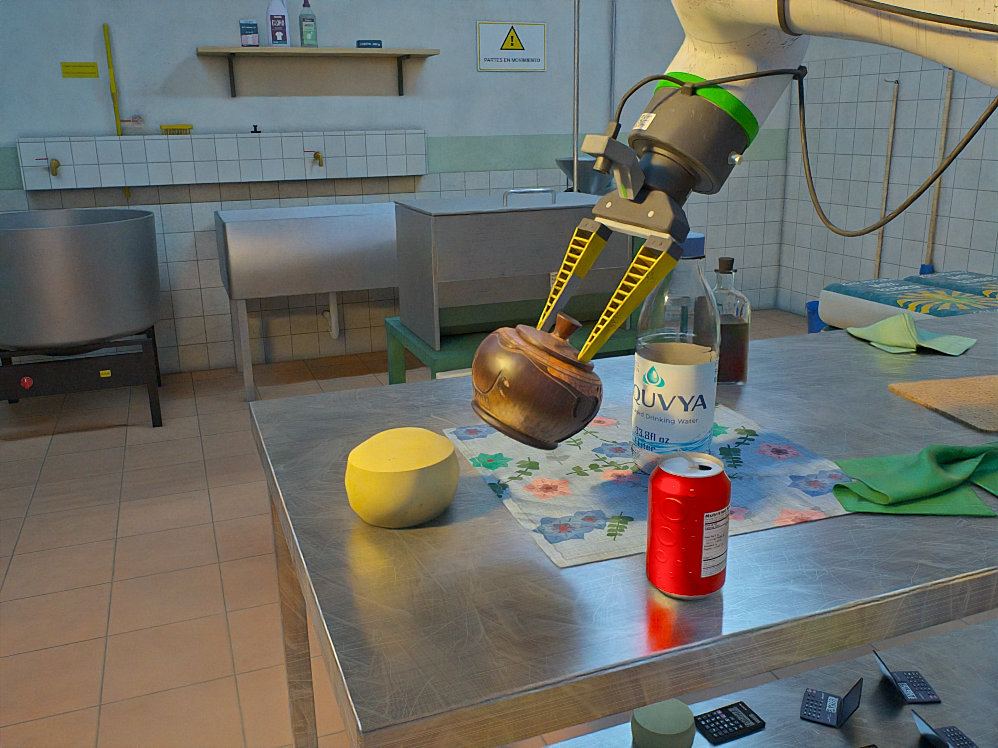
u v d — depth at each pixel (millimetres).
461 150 4937
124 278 3684
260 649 2202
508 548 802
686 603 706
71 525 2908
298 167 4547
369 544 814
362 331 4990
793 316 5749
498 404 773
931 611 740
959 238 4545
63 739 1890
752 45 748
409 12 4646
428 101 4801
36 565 2646
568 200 2768
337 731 1900
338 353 4972
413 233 2688
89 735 1901
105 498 3115
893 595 718
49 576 2579
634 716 1537
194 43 4317
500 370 766
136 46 4230
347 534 834
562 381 759
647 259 765
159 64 4285
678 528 687
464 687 606
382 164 4699
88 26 4138
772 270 5910
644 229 795
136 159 4265
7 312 3503
